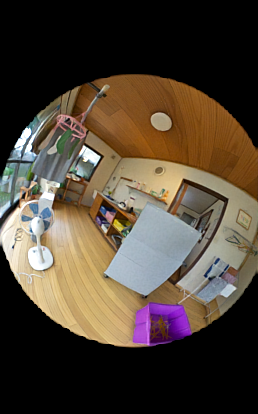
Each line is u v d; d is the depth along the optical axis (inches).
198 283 32.40
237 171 20.78
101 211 75.44
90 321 7.79
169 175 63.34
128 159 98.90
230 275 15.85
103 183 109.42
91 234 59.23
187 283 37.03
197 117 14.34
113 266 29.84
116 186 98.99
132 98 16.73
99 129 53.47
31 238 18.21
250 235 17.12
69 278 19.72
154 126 32.25
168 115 21.97
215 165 33.24
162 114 21.95
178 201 60.71
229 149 15.94
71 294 14.06
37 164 14.27
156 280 25.54
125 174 94.61
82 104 19.27
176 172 60.07
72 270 24.14
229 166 24.00
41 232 12.99
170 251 24.76
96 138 68.08
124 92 12.89
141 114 27.68
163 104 16.22
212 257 33.35
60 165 23.06
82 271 27.12
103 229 69.69
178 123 24.14
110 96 15.67
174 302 25.54
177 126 26.49
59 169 23.55
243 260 16.16
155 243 26.03
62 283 15.62
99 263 38.04
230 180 31.00
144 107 21.75
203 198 86.58
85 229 60.15
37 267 11.88
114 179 104.36
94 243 51.77
